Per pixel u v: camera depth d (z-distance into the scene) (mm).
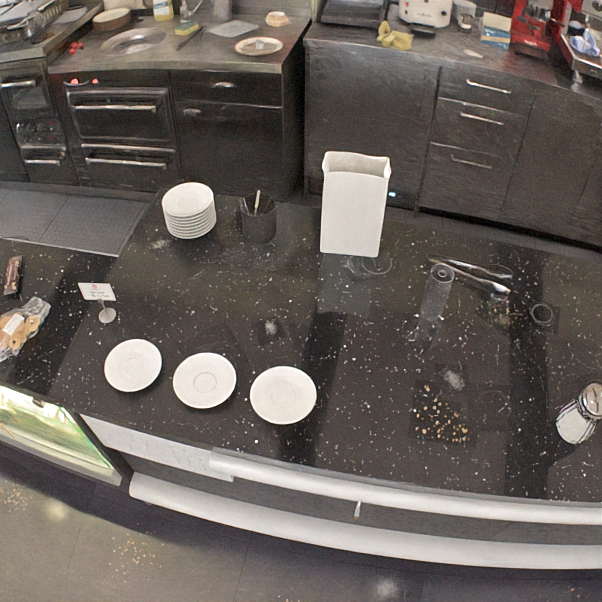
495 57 1872
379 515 1231
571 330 1031
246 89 1934
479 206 2389
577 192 2154
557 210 2271
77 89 2049
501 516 850
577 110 1830
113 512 1677
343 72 2006
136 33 2157
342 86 2062
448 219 2576
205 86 1953
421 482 842
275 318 1050
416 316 1054
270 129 2070
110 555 1575
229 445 886
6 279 1087
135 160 2334
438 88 1980
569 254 2450
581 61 1680
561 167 2079
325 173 985
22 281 1111
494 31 1894
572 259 1159
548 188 2190
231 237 1186
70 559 1549
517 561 1256
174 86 1975
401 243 1177
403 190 2432
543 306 1070
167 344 1011
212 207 1152
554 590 1466
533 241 2498
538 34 1935
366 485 881
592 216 2230
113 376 951
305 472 889
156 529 1649
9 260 1125
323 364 987
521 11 1885
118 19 2125
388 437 896
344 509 1241
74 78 2003
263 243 1174
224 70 1885
